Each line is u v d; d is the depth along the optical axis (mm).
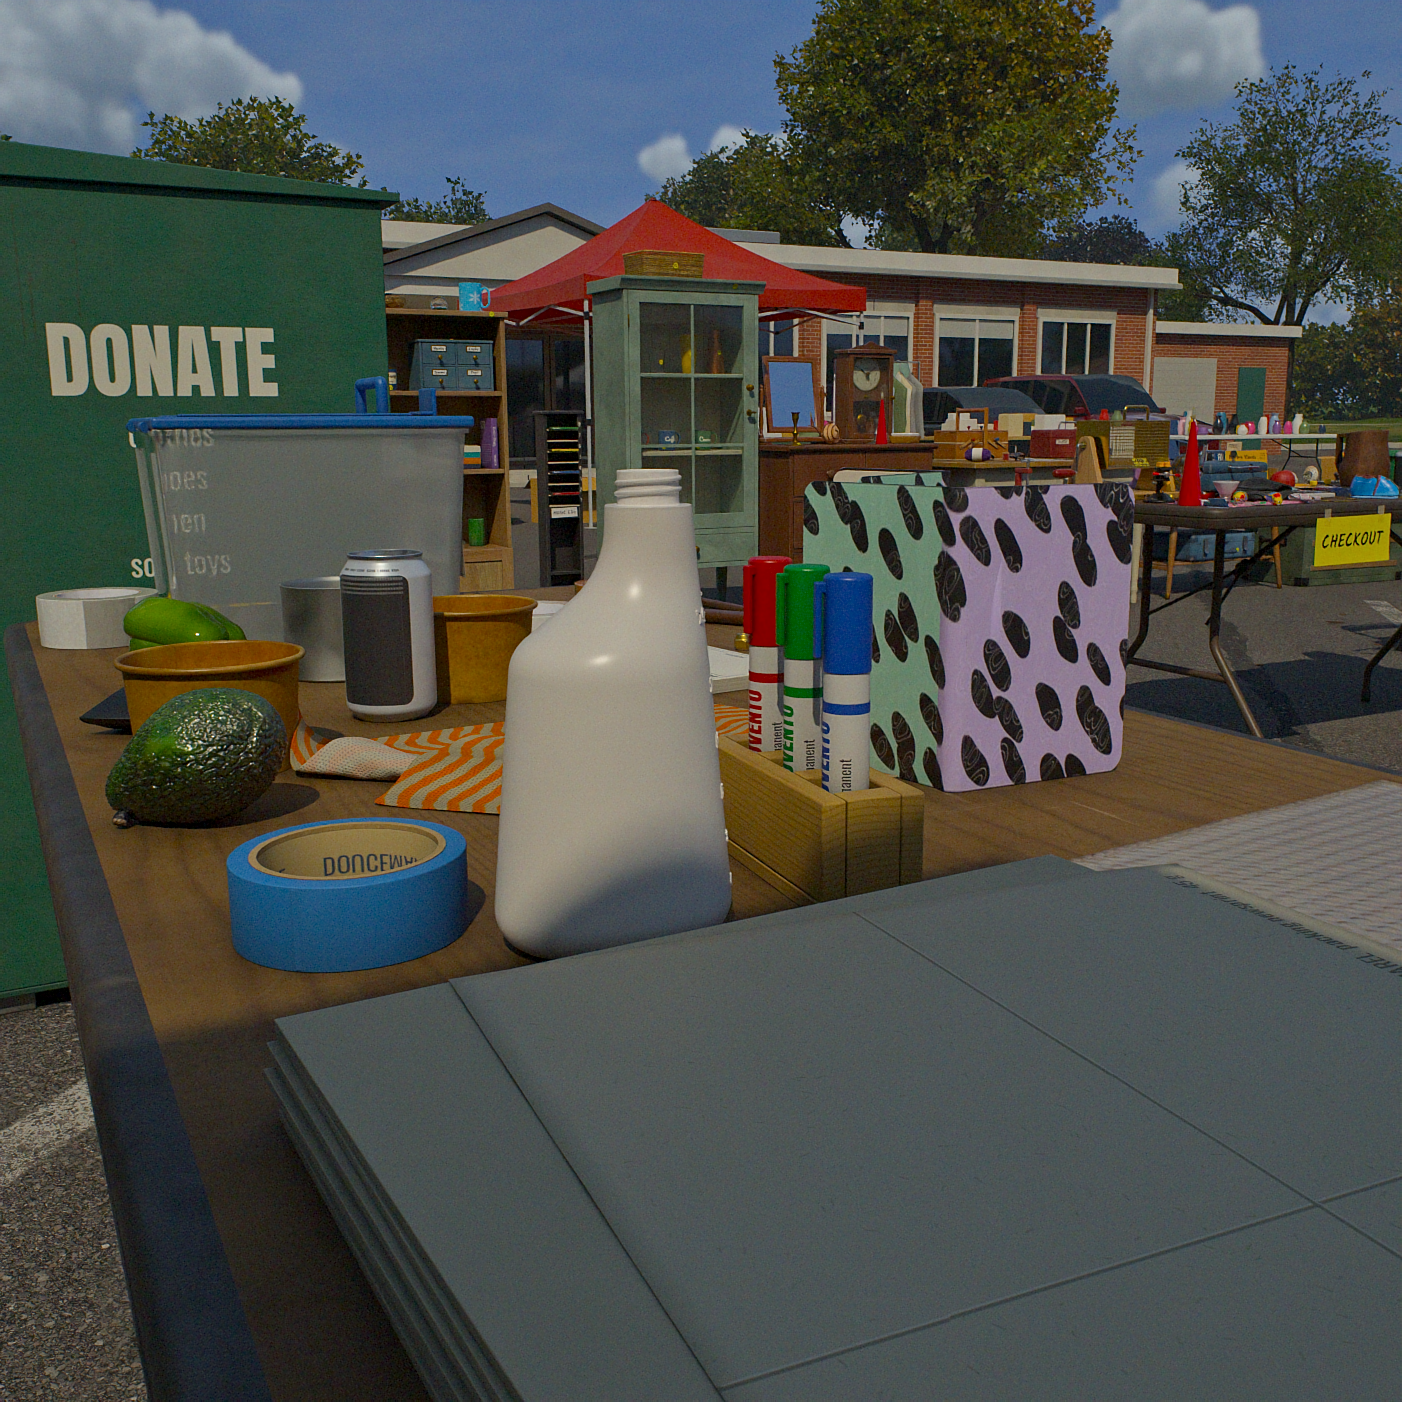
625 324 5945
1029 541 812
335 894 552
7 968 2272
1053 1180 340
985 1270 304
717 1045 414
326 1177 373
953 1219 323
